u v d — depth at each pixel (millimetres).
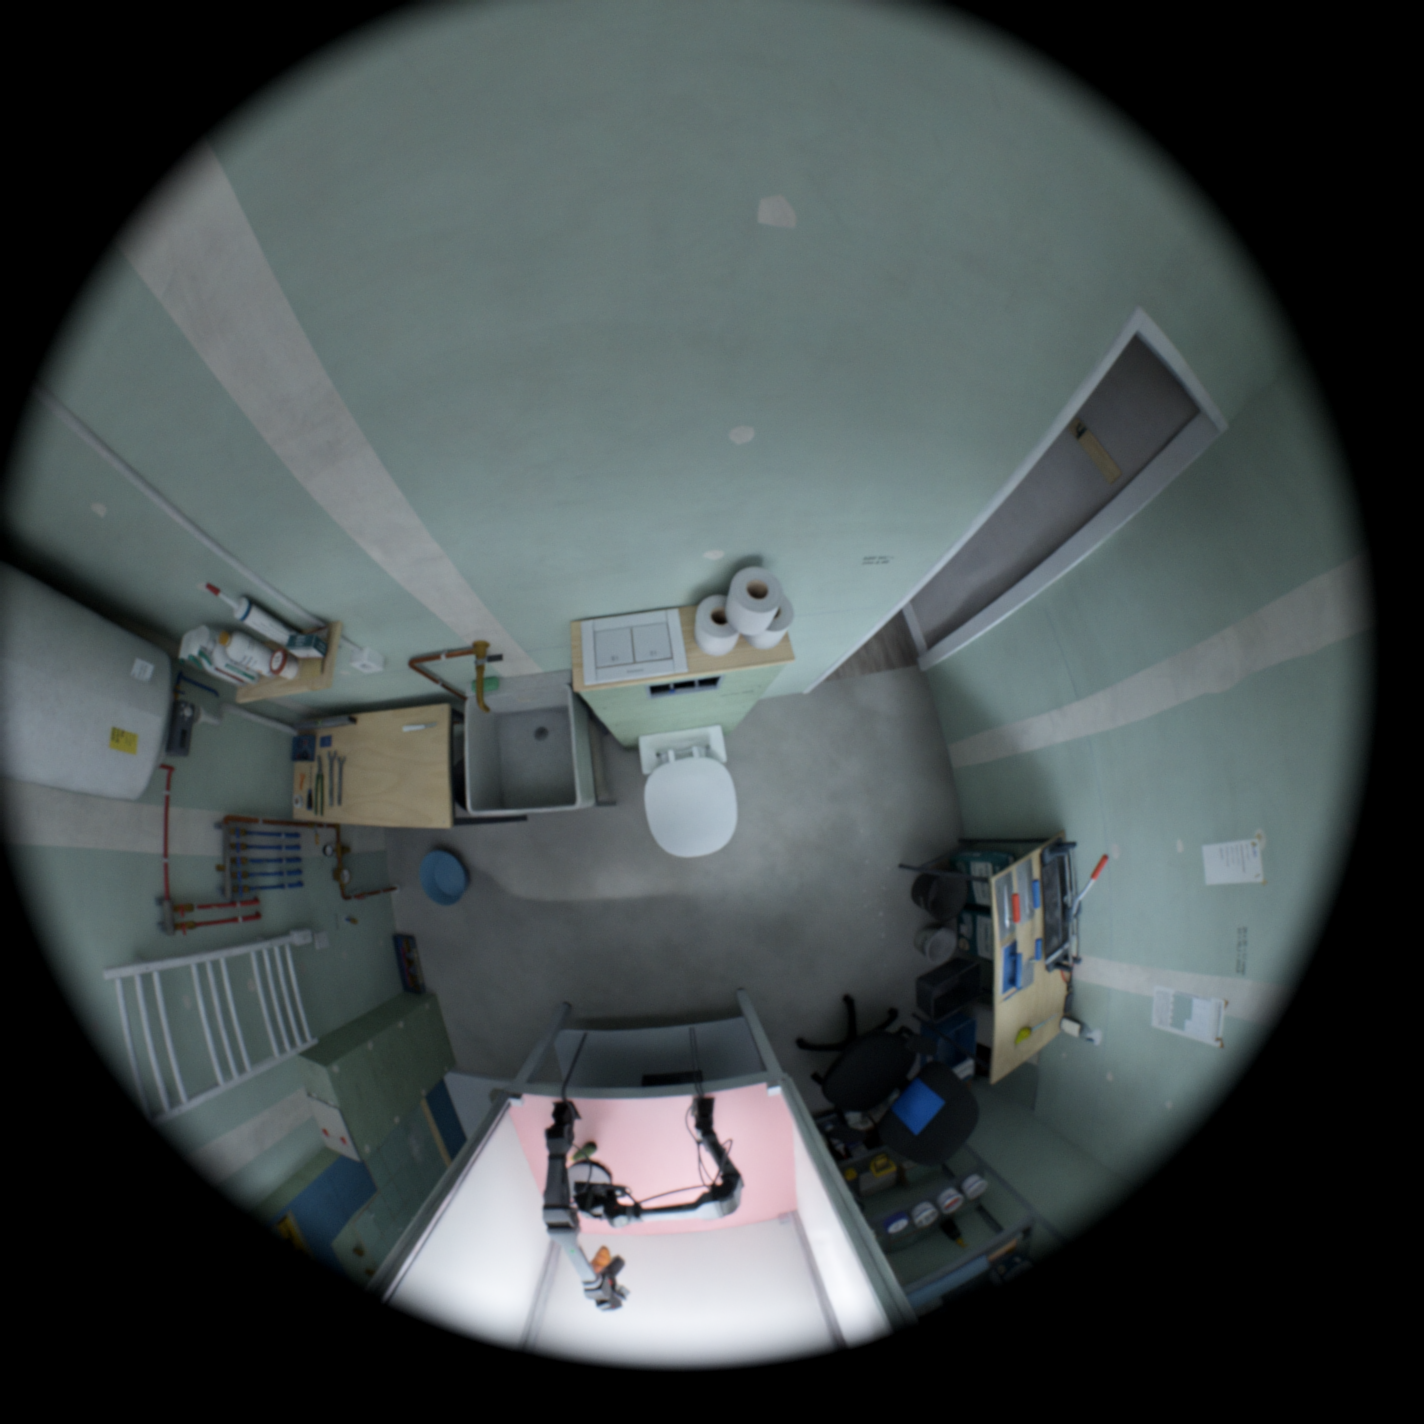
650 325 328
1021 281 209
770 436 504
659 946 1571
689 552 756
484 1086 1112
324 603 634
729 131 126
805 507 665
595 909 1634
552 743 1391
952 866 1508
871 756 1941
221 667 508
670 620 933
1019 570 1293
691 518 660
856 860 1732
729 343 359
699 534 706
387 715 1188
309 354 216
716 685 1076
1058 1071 551
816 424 485
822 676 1796
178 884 393
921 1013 1338
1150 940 452
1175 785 530
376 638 824
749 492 615
